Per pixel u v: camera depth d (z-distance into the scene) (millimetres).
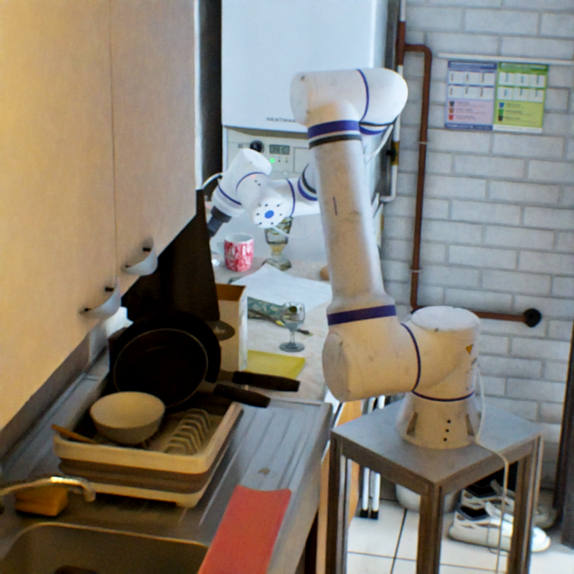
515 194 4045
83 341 3005
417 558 2914
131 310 2821
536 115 3940
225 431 2536
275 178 3863
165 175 2423
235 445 2717
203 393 2701
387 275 4227
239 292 2975
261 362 3093
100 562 2409
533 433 3040
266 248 3932
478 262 4147
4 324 1738
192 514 2456
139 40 2194
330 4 3607
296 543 2707
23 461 2621
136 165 2243
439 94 3981
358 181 2884
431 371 2887
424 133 3992
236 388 2630
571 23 3828
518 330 4203
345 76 2906
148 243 2356
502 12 3858
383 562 3946
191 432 2716
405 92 2968
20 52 1706
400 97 2953
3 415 1764
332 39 3641
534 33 3861
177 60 2430
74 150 1937
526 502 3112
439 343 2888
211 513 2461
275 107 3742
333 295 2902
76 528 2399
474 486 4199
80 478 2227
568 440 4021
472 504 4168
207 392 2661
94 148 2024
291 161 3834
